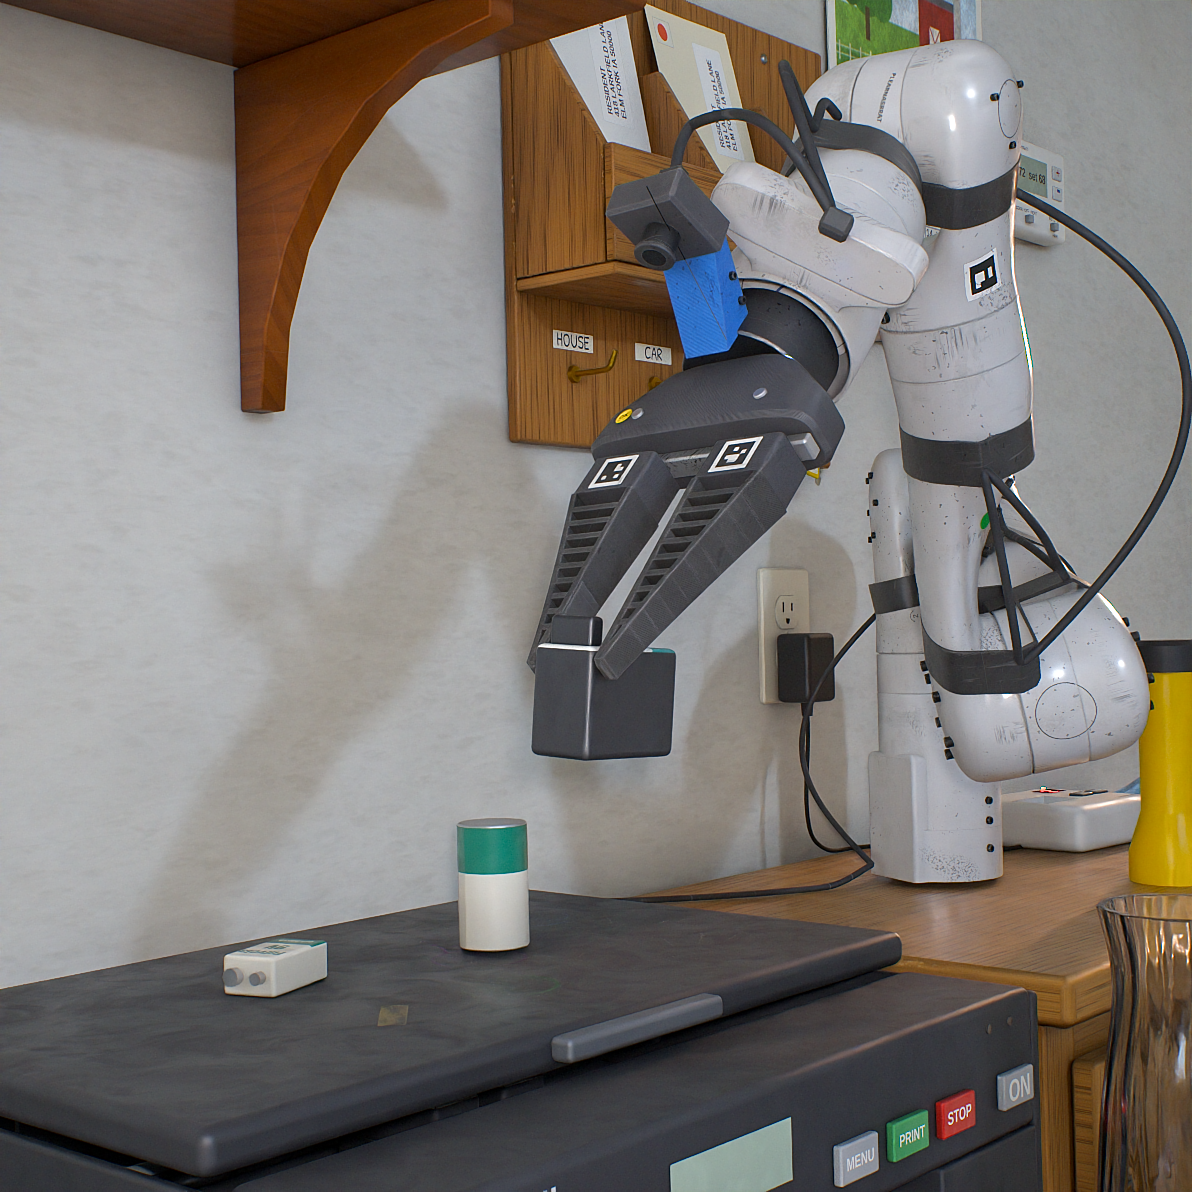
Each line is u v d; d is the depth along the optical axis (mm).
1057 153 1925
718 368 734
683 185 693
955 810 1327
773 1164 678
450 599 1214
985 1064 805
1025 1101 824
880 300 716
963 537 906
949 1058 781
